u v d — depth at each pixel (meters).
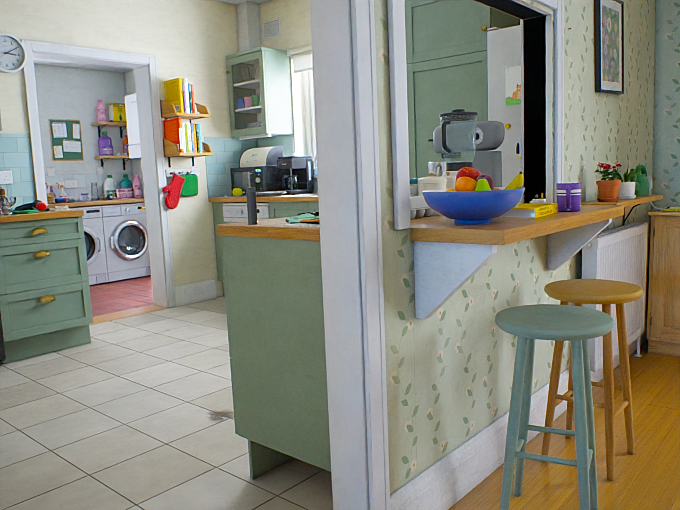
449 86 3.684
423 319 1.751
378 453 1.600
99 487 2.120
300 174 5.304
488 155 2.462
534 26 2.358
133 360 3.655
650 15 3.337
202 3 5.215
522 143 2.468
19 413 2.850
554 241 2.381
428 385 1.796
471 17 3.525
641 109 3.295
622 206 2.215
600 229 2.257
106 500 2.030
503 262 2.118
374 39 1.472
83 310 3.984
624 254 2.880
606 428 2.019
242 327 2.061
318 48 1.499
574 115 2.542
